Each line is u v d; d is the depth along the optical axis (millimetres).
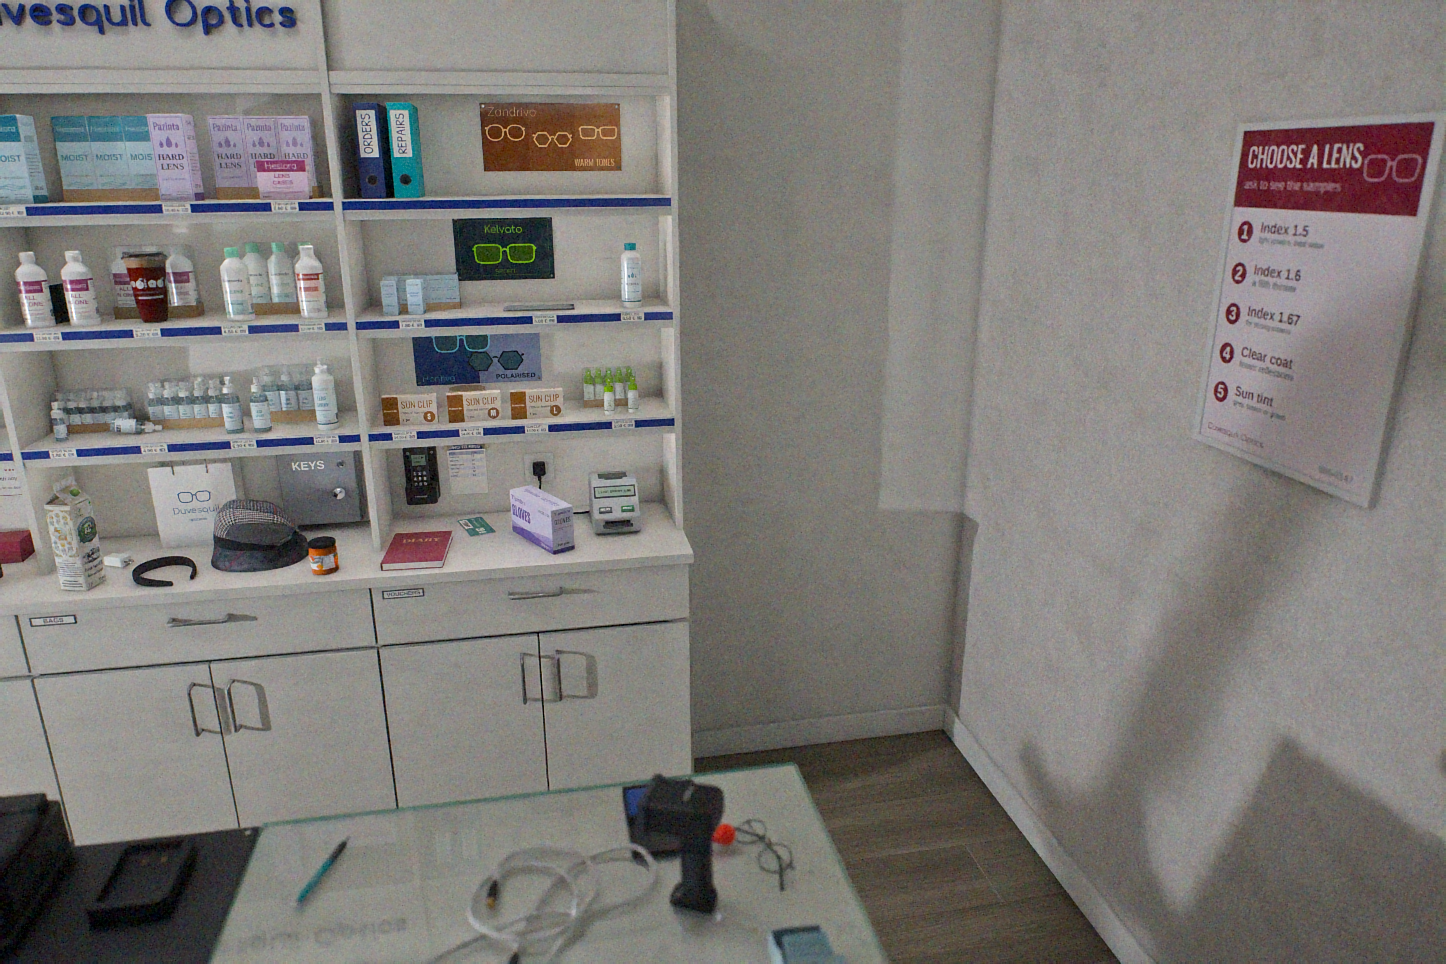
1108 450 2267
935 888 2562
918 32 2608
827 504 2975
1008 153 2644
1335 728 1647
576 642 2490
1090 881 2450
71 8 2014
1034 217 2531
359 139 2218
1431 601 1450
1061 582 2510
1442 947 1460
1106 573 2305
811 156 2652
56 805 1283
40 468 2332
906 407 2930
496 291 2586
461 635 2423
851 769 3079
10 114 2249
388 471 2673
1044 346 2523
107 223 2143
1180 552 2030
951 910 2485
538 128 2482
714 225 2657
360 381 2347
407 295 2362
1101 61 2194
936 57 2637
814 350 2820
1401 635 1506
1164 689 2110
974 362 2929
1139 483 2156
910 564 3095
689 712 2616
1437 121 1375
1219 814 1953
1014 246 2645
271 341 2285
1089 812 2439
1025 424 2647
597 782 2626
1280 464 1721
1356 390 1549
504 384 2664
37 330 2181
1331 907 1675
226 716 2367
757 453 2881
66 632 2231
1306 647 1701
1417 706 1484
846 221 2725
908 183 2726
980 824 2814
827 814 2863
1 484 2486
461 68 2204
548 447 2740
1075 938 2389
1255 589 1818
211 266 2432
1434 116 1379
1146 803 2198
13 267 2259
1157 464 2089
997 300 2761
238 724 2379
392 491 2692
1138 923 2253
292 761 2436
